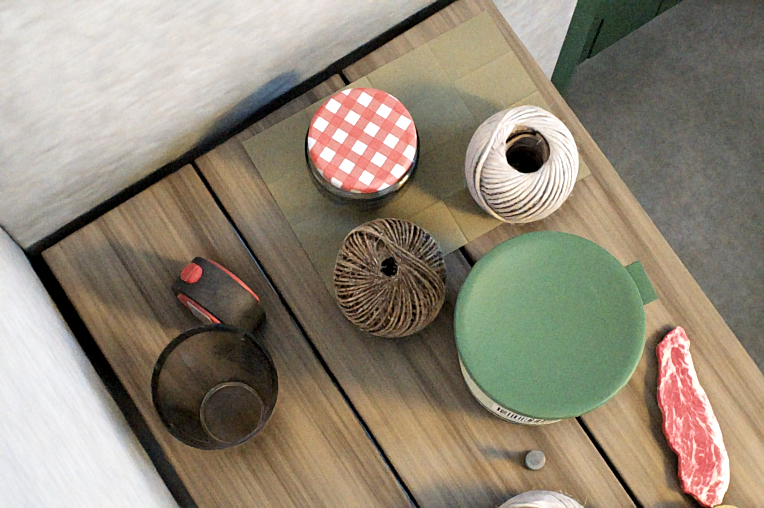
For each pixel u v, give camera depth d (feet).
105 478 2.550
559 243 3.488
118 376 3.833
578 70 6.941
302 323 3.869
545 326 3.443
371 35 4.069
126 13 3.084
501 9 4.545
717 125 6.875
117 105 3.474
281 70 3.901
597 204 3.948
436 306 3.706
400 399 3.820
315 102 4.018
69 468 2.173
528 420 3.620
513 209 3.782
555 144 3.742
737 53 6.963
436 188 3.957
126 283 3.892
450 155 3.979
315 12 3.686
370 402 3.818
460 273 3.902
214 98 3.796
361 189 3.729
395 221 3.722
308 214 3.938
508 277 3.472
